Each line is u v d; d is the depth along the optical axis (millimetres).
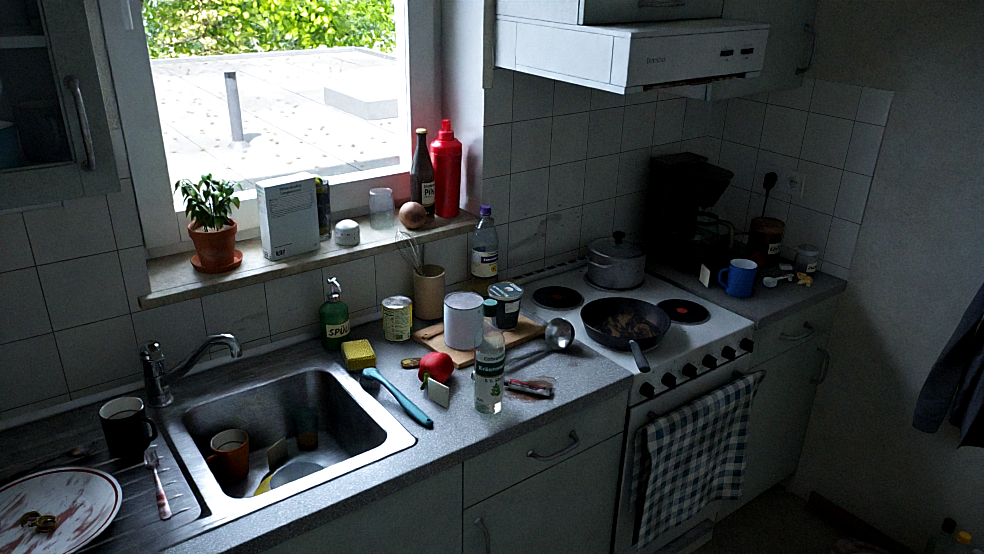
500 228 2158
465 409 1620
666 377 1854
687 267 2316
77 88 1075
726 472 2097
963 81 1914
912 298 2153
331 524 1368
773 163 2410
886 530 2399
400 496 1452
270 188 1718
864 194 2188
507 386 1709
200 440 1638
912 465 2274
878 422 2332
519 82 2011
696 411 1883
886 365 2266
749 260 2189
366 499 1384
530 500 1719
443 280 1976
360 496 1372
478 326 1813
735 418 2024
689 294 2209
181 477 1402
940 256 2062
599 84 1646
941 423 2114
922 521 2291
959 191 1983
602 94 2215
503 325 1909
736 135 2499
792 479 2636
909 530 2333
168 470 1420
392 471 1425
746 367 2101
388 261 1959
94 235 1497
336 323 1807
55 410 1567
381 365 1782
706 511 2275
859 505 2458
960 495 2175
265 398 1709
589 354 1851
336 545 1394
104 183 1169
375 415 1589
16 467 1419
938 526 2252
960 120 1941
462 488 1562
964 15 1877
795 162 2345
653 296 2191
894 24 2017
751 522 2524
